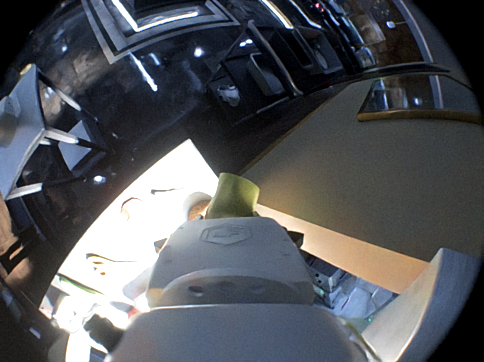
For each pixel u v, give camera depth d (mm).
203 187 399
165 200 355
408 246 76
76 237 824
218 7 1042
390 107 256
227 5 1081
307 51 570
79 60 524
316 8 991
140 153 1087
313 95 1298
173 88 1115
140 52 861
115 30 606
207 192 406
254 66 816
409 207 100
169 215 364
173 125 1184
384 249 99
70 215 790
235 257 75
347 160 251
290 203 261
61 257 646
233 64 841
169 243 95
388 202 131
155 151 1147
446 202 51
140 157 1092
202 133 1318
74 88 613
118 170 1011
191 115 1243
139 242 331
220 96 1190
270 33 552
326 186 237
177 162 358
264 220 136
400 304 62
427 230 64
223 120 1393
